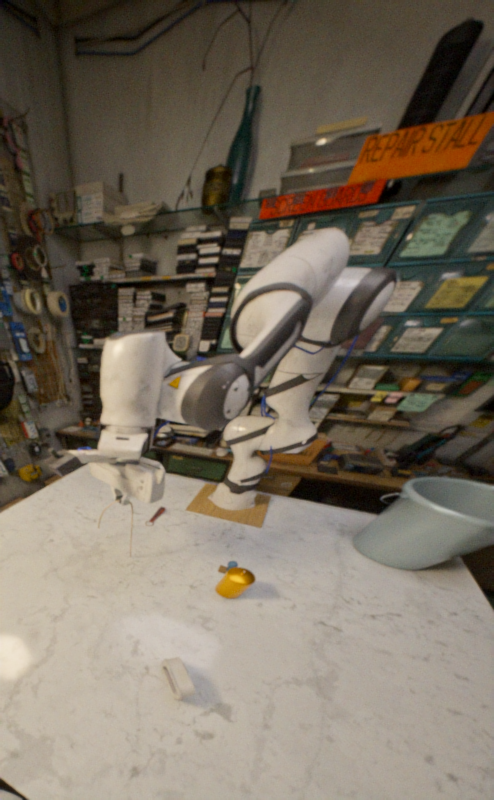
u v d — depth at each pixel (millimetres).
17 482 1871
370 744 421
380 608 628
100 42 967
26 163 1065
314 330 451
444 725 442
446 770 396
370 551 748
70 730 433
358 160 825
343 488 1886
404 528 647
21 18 887
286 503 1010
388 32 776
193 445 1687
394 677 503
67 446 2080
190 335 1430
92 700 468
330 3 777
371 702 468
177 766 398
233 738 426
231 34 866
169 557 765
